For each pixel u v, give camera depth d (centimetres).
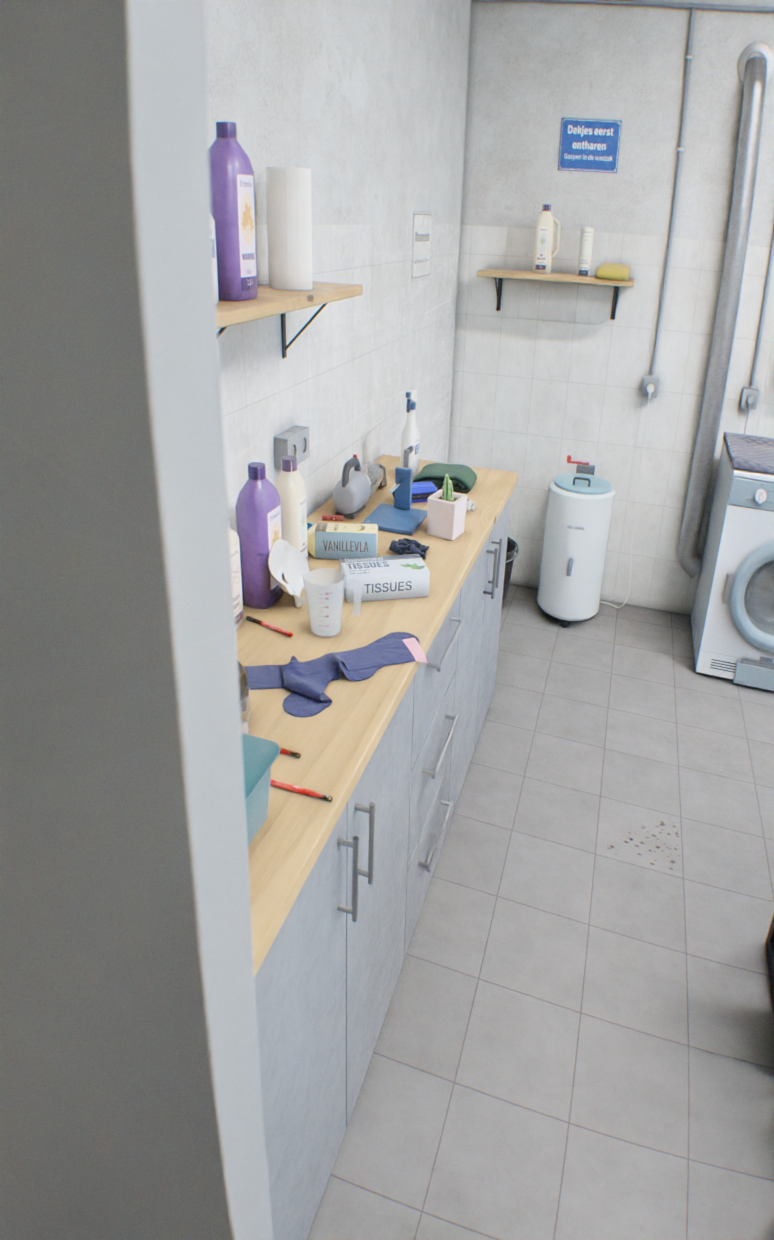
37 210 21.9
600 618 413.0
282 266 184.2
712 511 383.0
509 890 242.8
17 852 32.9
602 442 405.0
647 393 385.3
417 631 178.5
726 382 369.7
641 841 264.9
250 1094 37.4
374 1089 186.0
